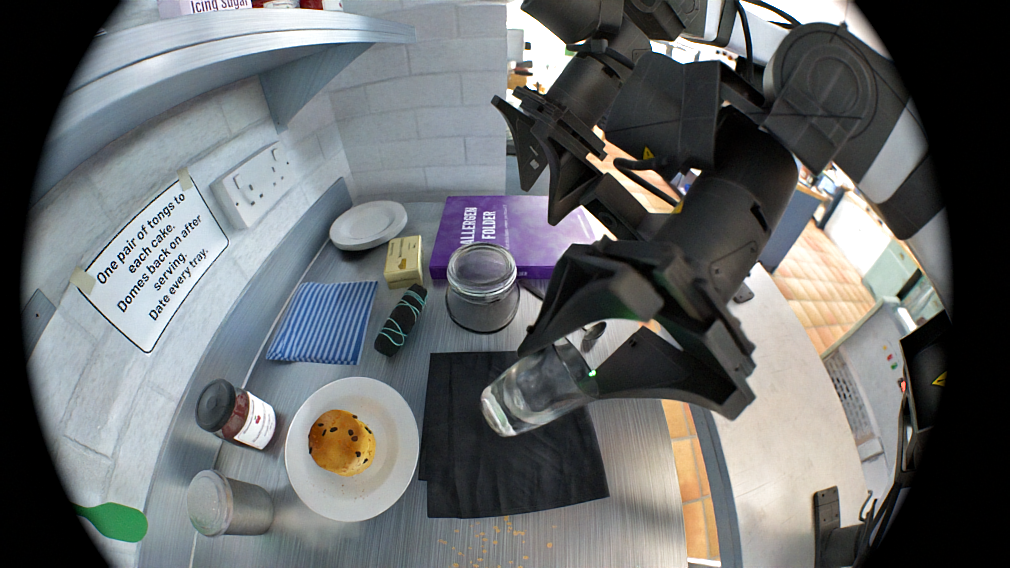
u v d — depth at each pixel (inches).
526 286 17.60
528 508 9.18
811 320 53.59
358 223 22.47
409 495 9.62
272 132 14.03
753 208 3.74
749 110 3.03
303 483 8.97
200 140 8.62
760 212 3.59
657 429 11.10
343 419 10.00
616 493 9.34
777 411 10.18
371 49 16.56
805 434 8.66
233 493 6.52
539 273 17.81
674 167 4.94
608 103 7.79
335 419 9.88
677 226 4.52
